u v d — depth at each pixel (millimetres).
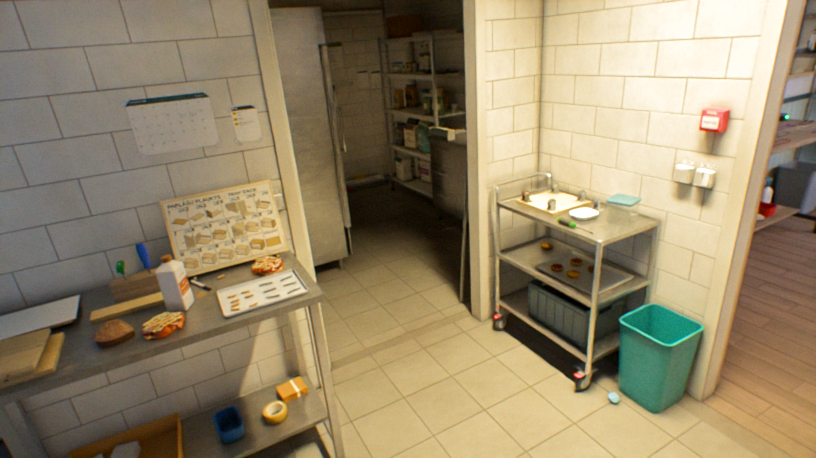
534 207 2462
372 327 3025
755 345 2571
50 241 1722
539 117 2703
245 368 2273
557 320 2465
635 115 2157
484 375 2513
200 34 1753
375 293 3437
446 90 4982
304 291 1669
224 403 2237
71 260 1774
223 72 1830
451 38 4673
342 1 5508
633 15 2046
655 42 1989
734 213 1869
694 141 1946
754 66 1688
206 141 1876
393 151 6448
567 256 2618
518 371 2522
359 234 4545
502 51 2436
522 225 2905
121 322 1493
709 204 1956
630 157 2236
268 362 2325
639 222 2198
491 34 2372
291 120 3240
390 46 5846
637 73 2097
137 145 1763
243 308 1610
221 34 1787
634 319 2256
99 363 1379
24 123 1583
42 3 1512
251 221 1964
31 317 1617
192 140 1850
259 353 2285
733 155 1825
